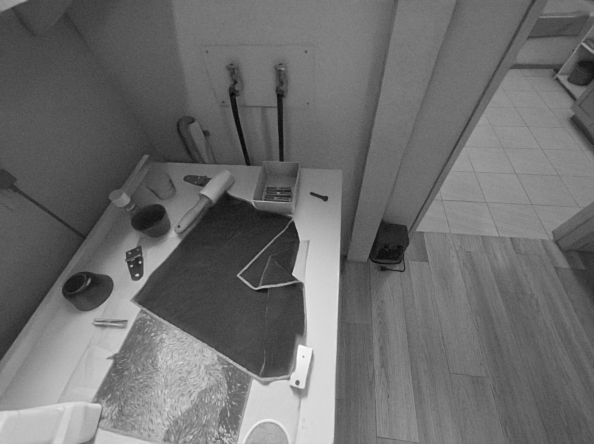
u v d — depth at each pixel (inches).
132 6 25.63
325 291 22.52
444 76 33.40
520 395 46.31
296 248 24.37
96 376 19.45
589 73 95.39
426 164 45.66
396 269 61.36
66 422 15.32
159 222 27.49
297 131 35.76
